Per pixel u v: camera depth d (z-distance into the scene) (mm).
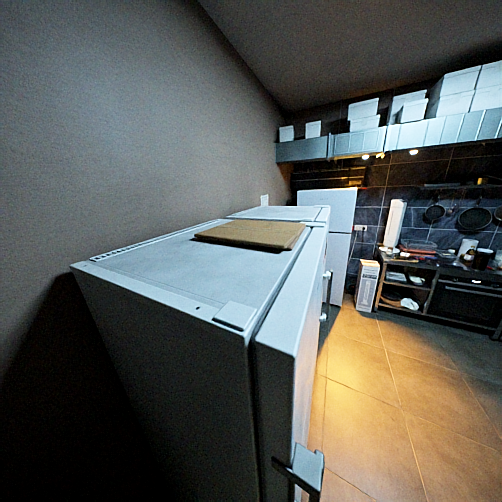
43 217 451
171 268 424
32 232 437
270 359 210
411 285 2127
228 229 688
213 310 269
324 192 2163
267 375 222
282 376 209
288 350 198
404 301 2307
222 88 1051
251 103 1391
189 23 798
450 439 1224
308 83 1561
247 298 296
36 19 413
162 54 697
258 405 270
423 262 2070
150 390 485
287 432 241
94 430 601
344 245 2247
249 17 924
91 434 594
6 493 437
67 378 524
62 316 501
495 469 1090
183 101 807
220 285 339
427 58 1313
